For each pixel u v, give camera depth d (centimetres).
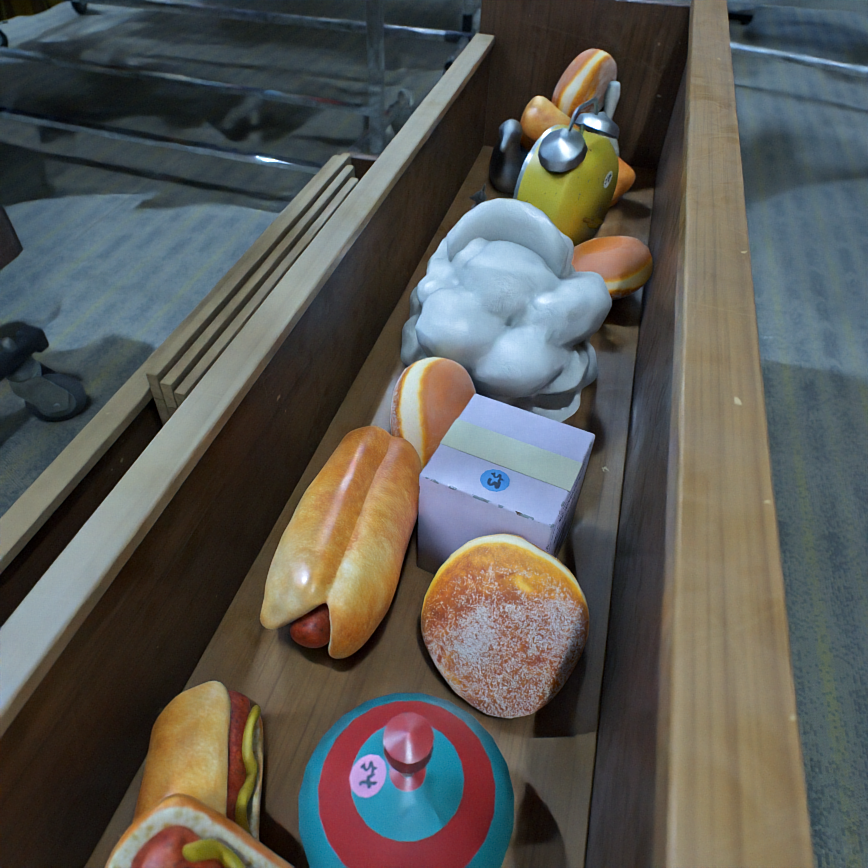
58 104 180.5
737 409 27.9
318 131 174.6
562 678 36.5
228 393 37.4
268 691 39.4
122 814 34.7
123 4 206.9
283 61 210.7
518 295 49.6
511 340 49.6
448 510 40.2
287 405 45.6
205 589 39.6
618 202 83.6
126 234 135.9
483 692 36.8
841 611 81.1
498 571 35.8
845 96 204.6
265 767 36.5
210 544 39.0
